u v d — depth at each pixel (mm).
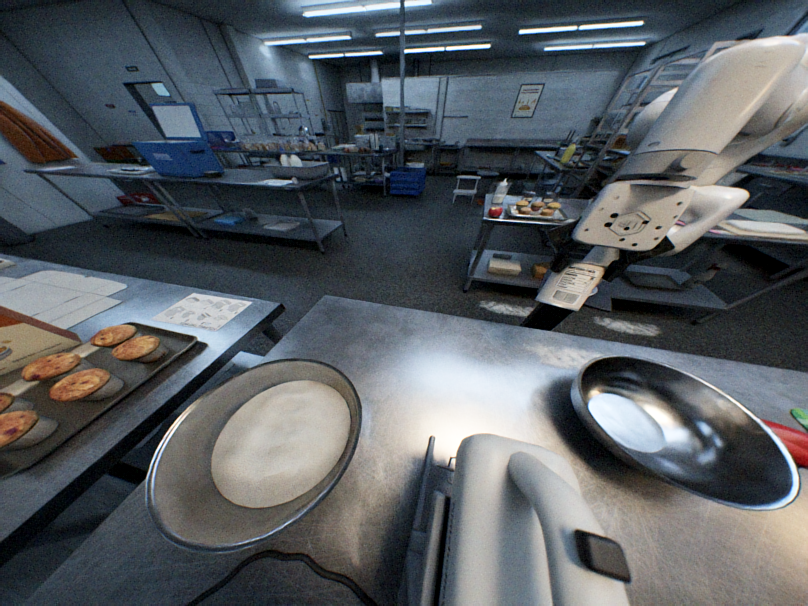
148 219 2836
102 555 272
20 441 351
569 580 93
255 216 2825
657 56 5704
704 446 344
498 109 5201
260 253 2564
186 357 511
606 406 411
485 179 4132
